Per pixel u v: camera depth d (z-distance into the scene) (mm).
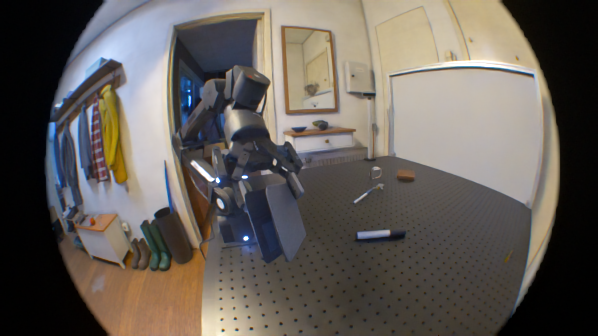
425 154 951
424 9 716
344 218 522
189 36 1882
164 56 928
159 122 1070
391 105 1137
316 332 191
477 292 140
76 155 621
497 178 469
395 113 1142
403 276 275
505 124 381
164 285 864
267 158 275
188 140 482
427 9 686
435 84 765
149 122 1035
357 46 1432
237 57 3440
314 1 1187
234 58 3466
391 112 1150
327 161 1493
